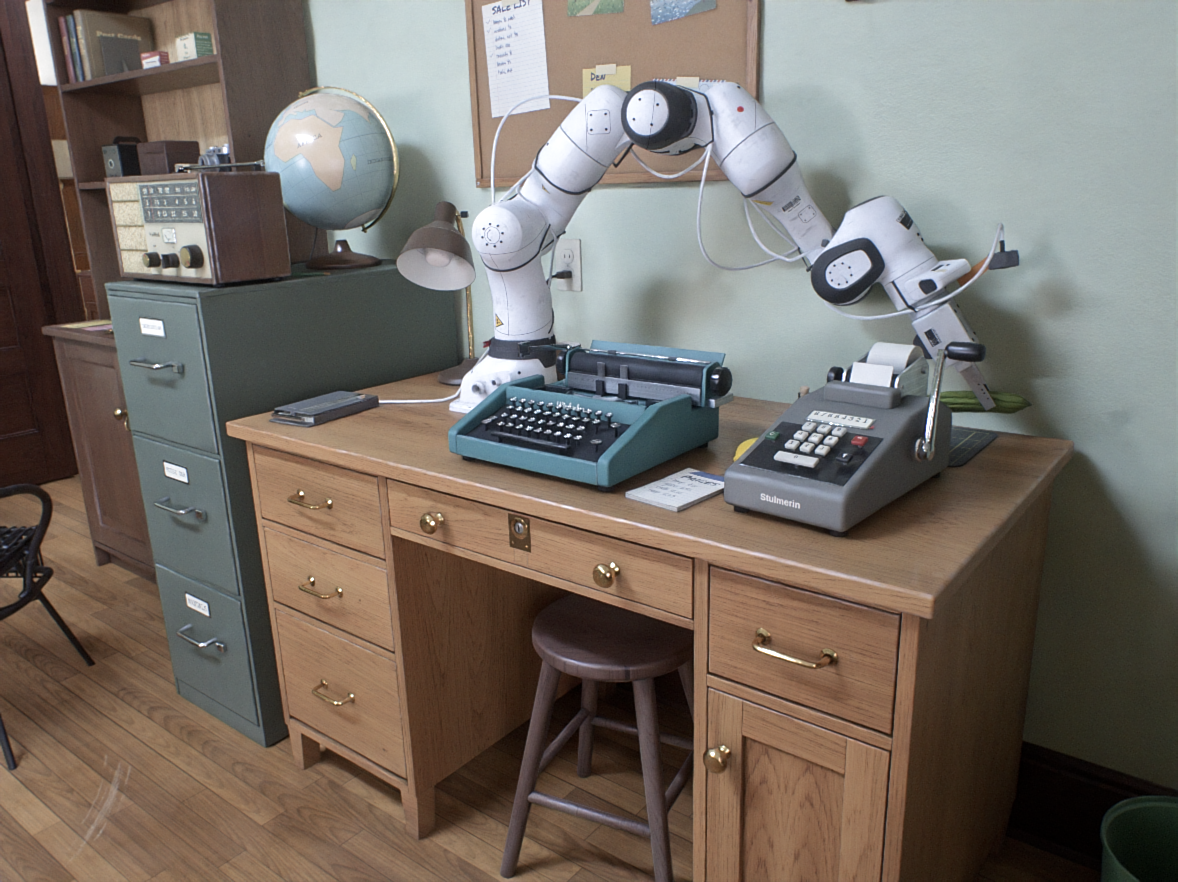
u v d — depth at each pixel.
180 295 1.745
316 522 1.642
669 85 1.423
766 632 1.083
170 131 2.819
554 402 1.416
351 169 1.974
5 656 2.425
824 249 1.443
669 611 1.173
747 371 1.790
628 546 1.190
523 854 1.649
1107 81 1.310
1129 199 1.327
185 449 1.889
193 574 1.990
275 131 1.985
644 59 1.755
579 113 1.519
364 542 1.563
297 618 1.769
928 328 1.381
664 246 1.840
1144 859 1.347
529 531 1.299
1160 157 1.292
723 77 1.663
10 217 3.617
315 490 1.619
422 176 2.223
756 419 1.609
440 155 2.168
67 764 1.953
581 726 1.789
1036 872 1.569
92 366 2.680
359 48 2.253
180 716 2.120
